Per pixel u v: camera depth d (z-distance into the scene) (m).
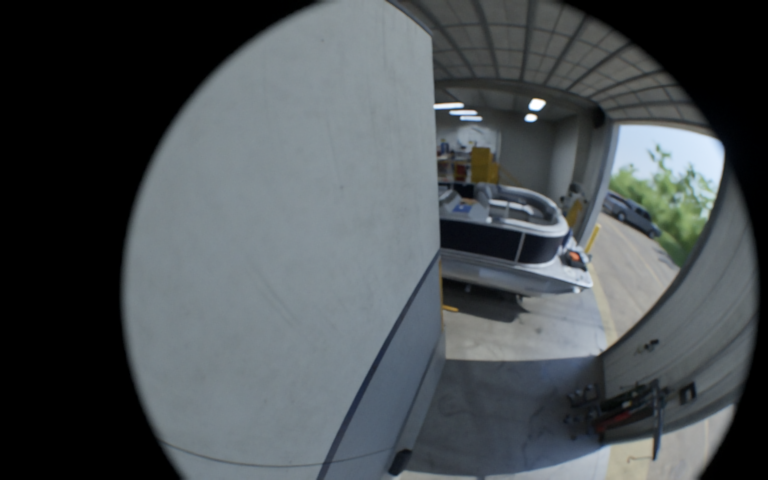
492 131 7.666
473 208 2.693
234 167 0.094
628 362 1.766
